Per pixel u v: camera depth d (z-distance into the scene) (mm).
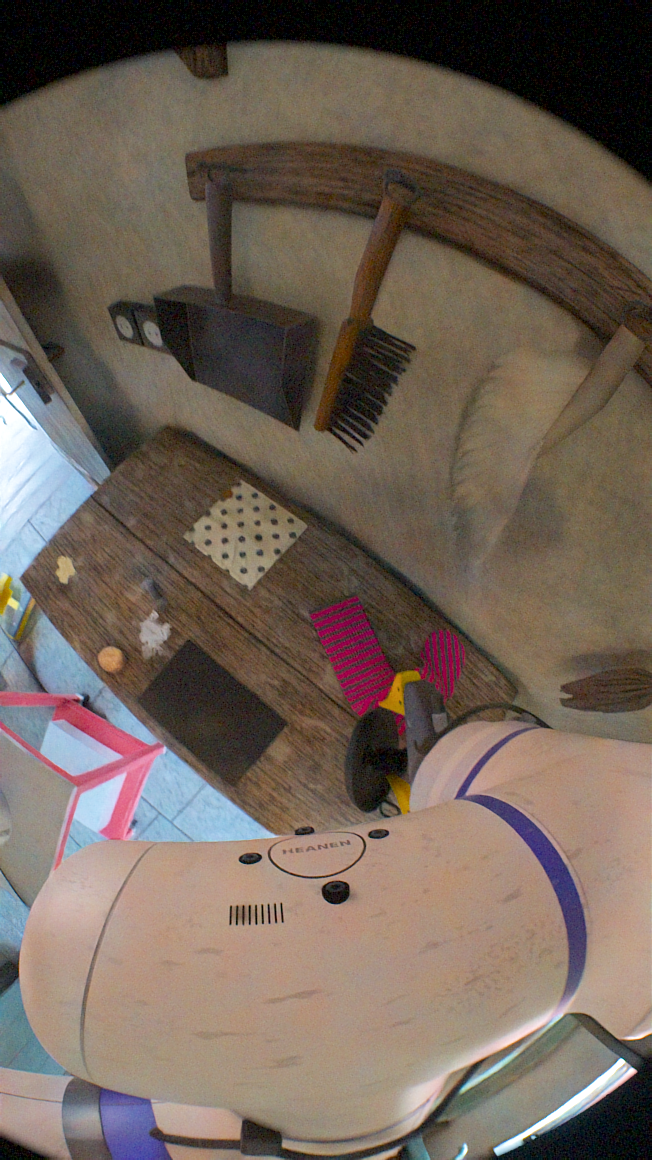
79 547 594
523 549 325
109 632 555
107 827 999
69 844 1162
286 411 369
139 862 70
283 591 570
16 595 1437
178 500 613
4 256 277
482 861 54
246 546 588
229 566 580
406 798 267
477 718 516
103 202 150
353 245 153
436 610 597
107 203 153
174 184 124
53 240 230
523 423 173
